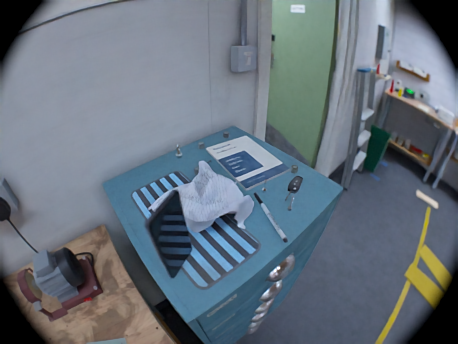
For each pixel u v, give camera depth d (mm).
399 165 2281
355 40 1159
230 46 626
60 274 358
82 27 332
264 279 450
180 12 466
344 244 1490
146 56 480
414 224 1537
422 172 2159
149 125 590
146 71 503
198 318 315
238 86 735
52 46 306
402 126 2348
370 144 2053
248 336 1015
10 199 335
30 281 330
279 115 2288
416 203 1744
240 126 842
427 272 1115
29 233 437
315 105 1678
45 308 356
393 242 1430
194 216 450
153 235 272
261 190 544
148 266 378
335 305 1115
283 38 1808
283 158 650
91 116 461
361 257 1376
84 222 572
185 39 522
